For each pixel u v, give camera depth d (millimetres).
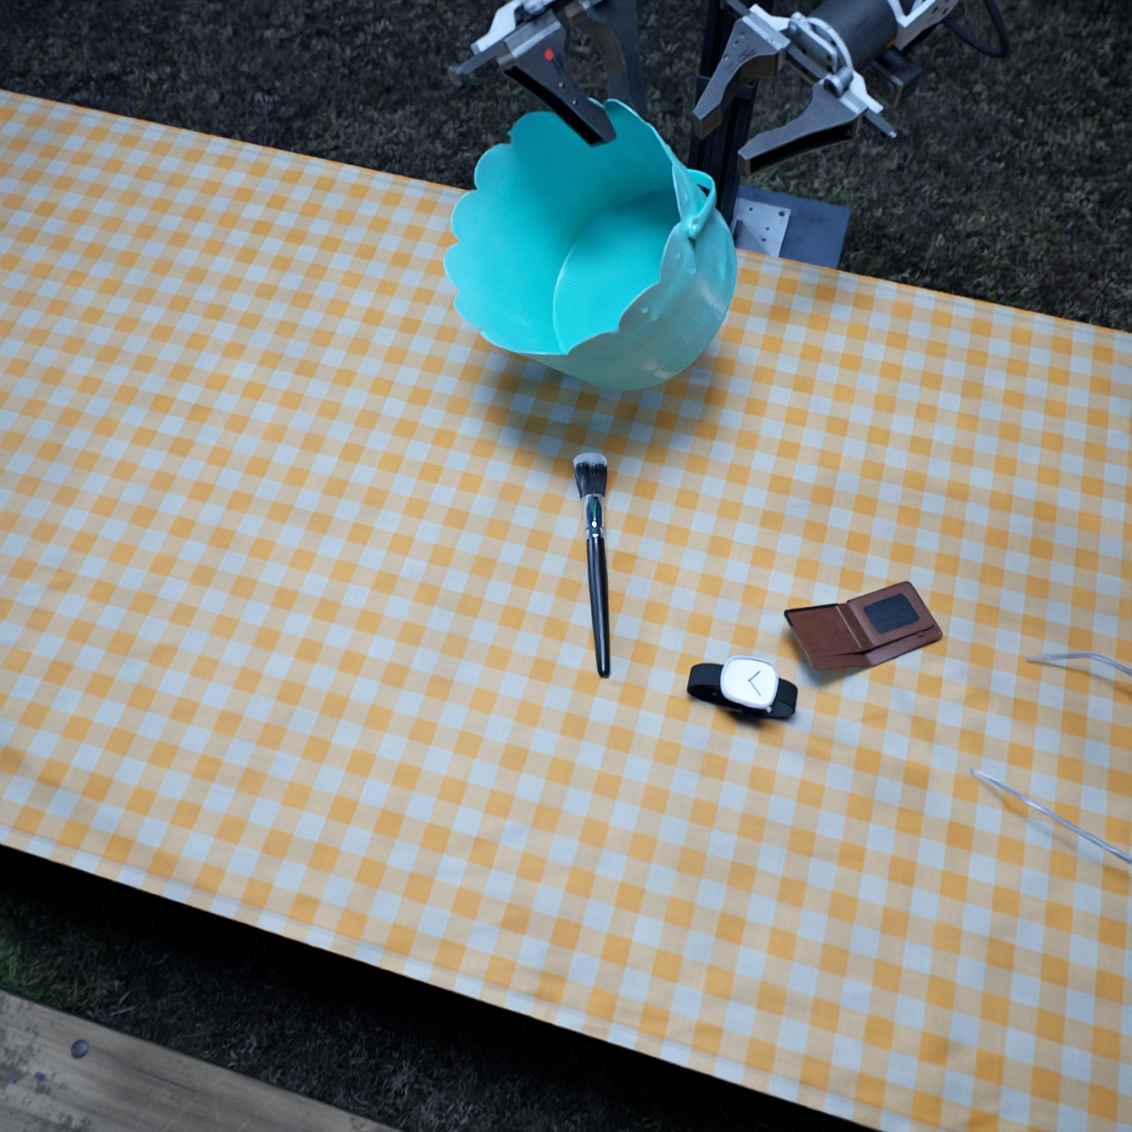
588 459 858
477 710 789
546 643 813
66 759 774
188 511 869
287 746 777
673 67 2289
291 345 947
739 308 962
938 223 2061
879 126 740
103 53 2310
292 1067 1397
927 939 713
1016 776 763
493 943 713
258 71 2277
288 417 911
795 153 763
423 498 873
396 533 858
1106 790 758
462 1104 1378
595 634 805
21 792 763
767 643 812
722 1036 686
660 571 841
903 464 885
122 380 930
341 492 876
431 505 870
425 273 984
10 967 1454
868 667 802
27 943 1470
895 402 914
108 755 775
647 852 740
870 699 791
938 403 913
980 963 705
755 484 877
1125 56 2292
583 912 722
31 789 764
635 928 717
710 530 857
